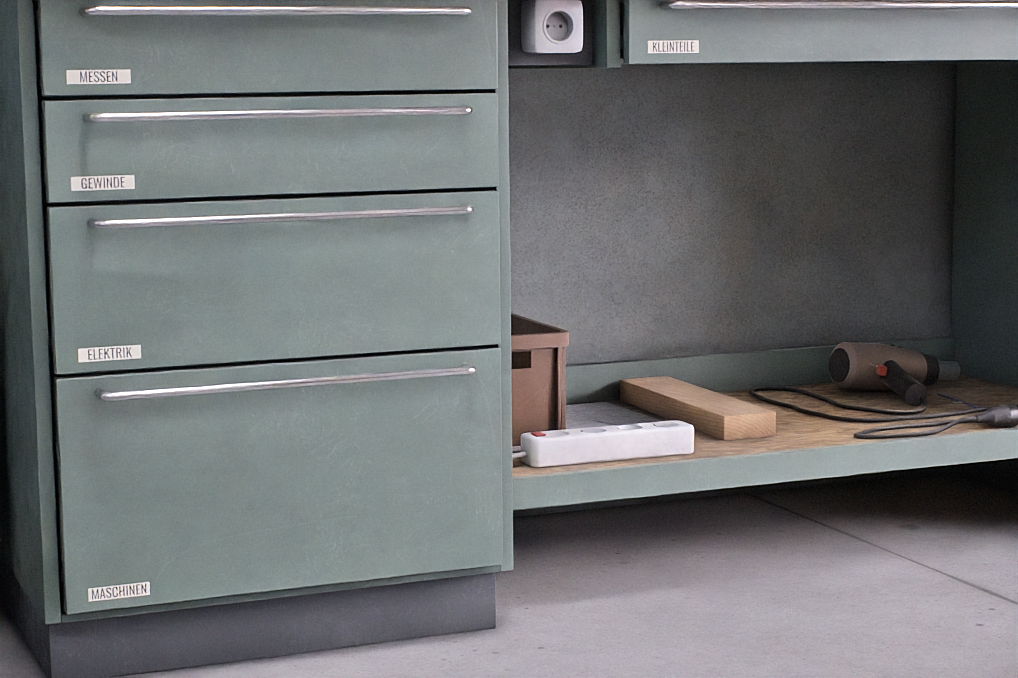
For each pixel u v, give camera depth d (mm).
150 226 2294
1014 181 3343
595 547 3078
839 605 2735
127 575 2375
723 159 3357
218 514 2409
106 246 2314
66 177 2286
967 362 3502
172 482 2382
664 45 2560
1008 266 3373
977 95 3424
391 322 2464
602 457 2775
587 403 3252
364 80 2410
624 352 3332
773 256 3419
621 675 2433
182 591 2404
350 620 2559
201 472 2394
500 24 2490
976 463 3513
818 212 3443
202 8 2283
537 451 2738
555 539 3132
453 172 2470
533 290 3252
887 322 3527
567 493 2684
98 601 2365
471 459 2530
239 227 2373
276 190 2385
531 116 3211
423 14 2390
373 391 2466
